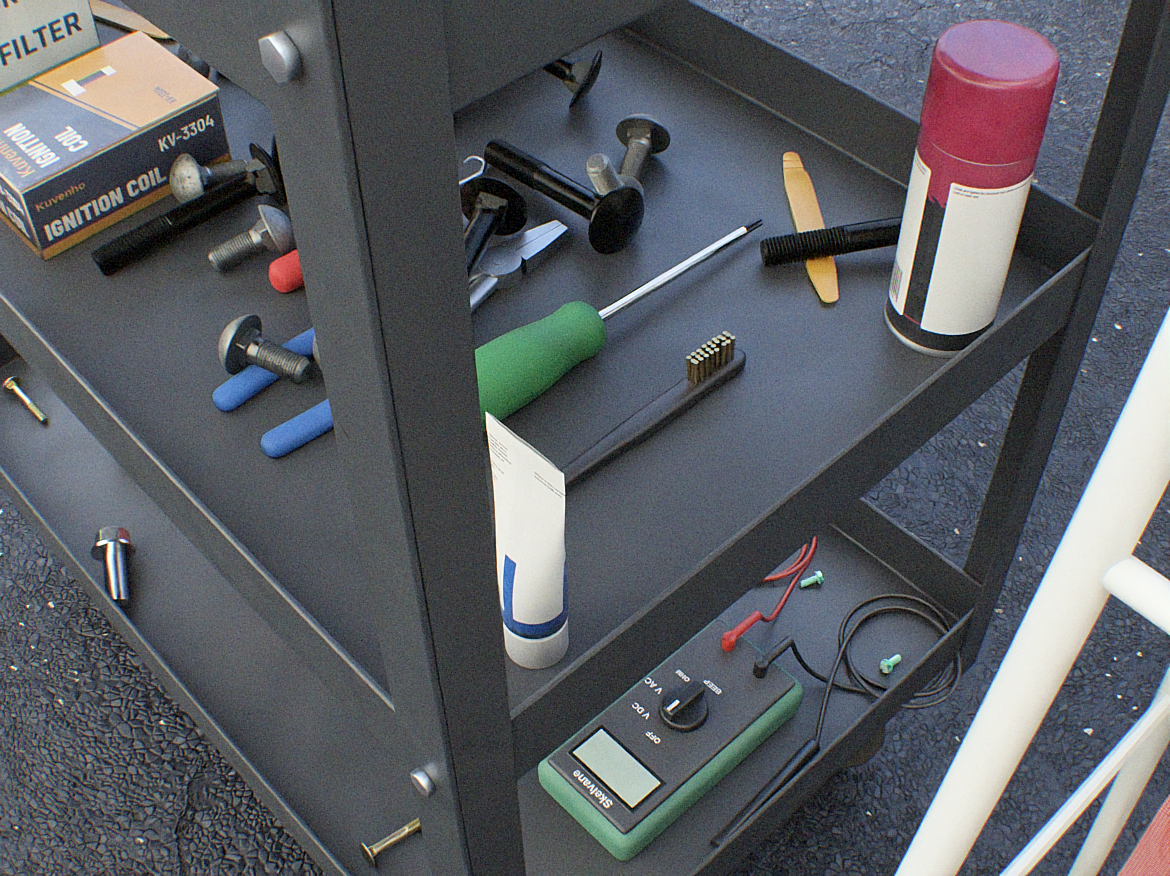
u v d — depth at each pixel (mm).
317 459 659
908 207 659
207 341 713
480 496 409
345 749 906
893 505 1252
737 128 826
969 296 667
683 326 714
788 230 763
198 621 974
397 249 325
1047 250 732
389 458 372
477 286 724
